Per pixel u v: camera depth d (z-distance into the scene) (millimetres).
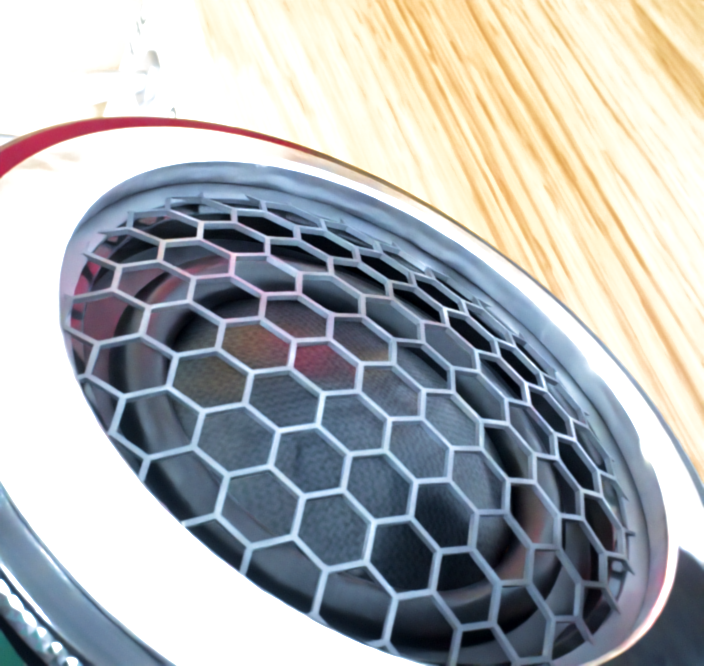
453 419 103
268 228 113
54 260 92
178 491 89
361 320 100
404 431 98
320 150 291
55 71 412
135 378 94
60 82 365
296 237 106
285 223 108
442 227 117
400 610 90
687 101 364
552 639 92
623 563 102
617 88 356
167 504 89
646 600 100
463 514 98
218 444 94
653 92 361
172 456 87
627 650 92
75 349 92
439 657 91
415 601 91
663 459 110
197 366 98
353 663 81
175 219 106
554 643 98
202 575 80
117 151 105
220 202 110
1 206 96
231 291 106
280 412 95
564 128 332
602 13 385
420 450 98
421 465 97
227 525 85
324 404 97
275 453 89
